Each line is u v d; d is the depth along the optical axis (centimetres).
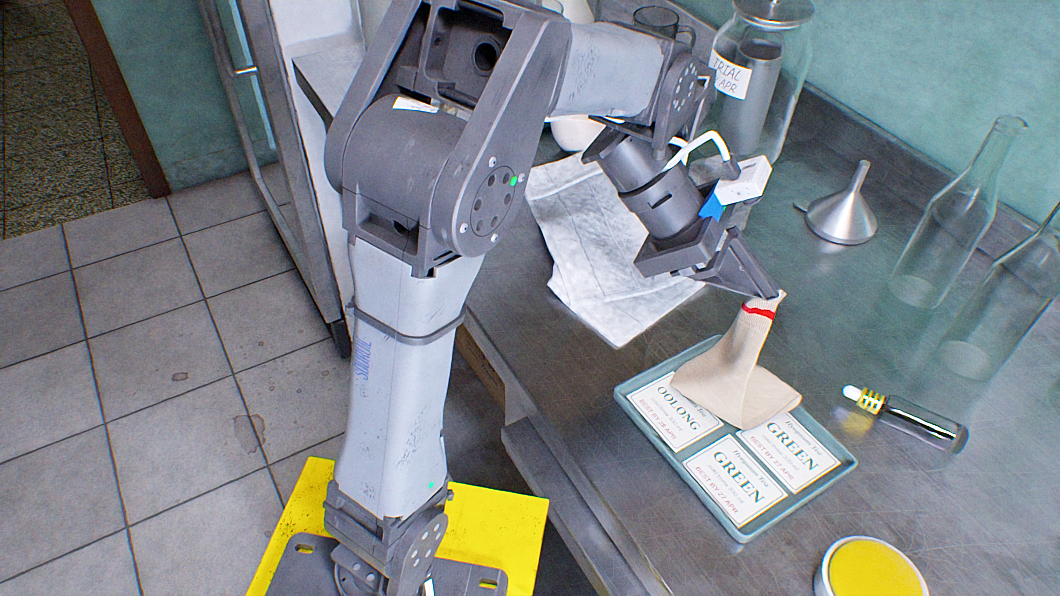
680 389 71.1
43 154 245.9
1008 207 84.9
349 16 126.8
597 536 67.4
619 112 49.9
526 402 74.1
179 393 178.9
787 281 84.2
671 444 67.9
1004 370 75.6
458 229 34.4
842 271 85.5
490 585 59.5
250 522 155.9
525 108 34.8
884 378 74.6
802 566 60.6
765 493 64.6
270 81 127.3
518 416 80.3
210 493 160.4
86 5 187.6
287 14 121.2
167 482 162.1
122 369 183.7
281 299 201.5
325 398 178.6
